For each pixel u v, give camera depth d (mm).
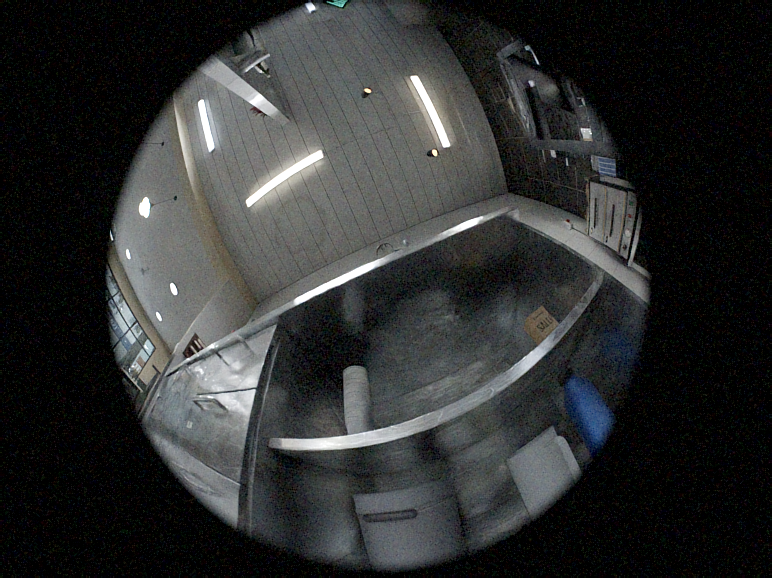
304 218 2282
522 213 1669
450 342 647
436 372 725
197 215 1617
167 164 1077
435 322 587
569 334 196
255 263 2416
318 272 2536
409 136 1948
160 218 1470
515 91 349
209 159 1466
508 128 1519
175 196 1447
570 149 290
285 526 90
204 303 2512
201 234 1764
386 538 88
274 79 1060
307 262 2556
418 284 514
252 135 1545
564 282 313
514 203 1969
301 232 2355
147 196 1087
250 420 237
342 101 1592
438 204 2432
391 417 696
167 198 1388
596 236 631
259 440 216
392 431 218
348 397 405
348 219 2381
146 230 1373
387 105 1687
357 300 510
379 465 333
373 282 493
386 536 92
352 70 1327
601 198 450
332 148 1903
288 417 340
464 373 728
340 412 588
